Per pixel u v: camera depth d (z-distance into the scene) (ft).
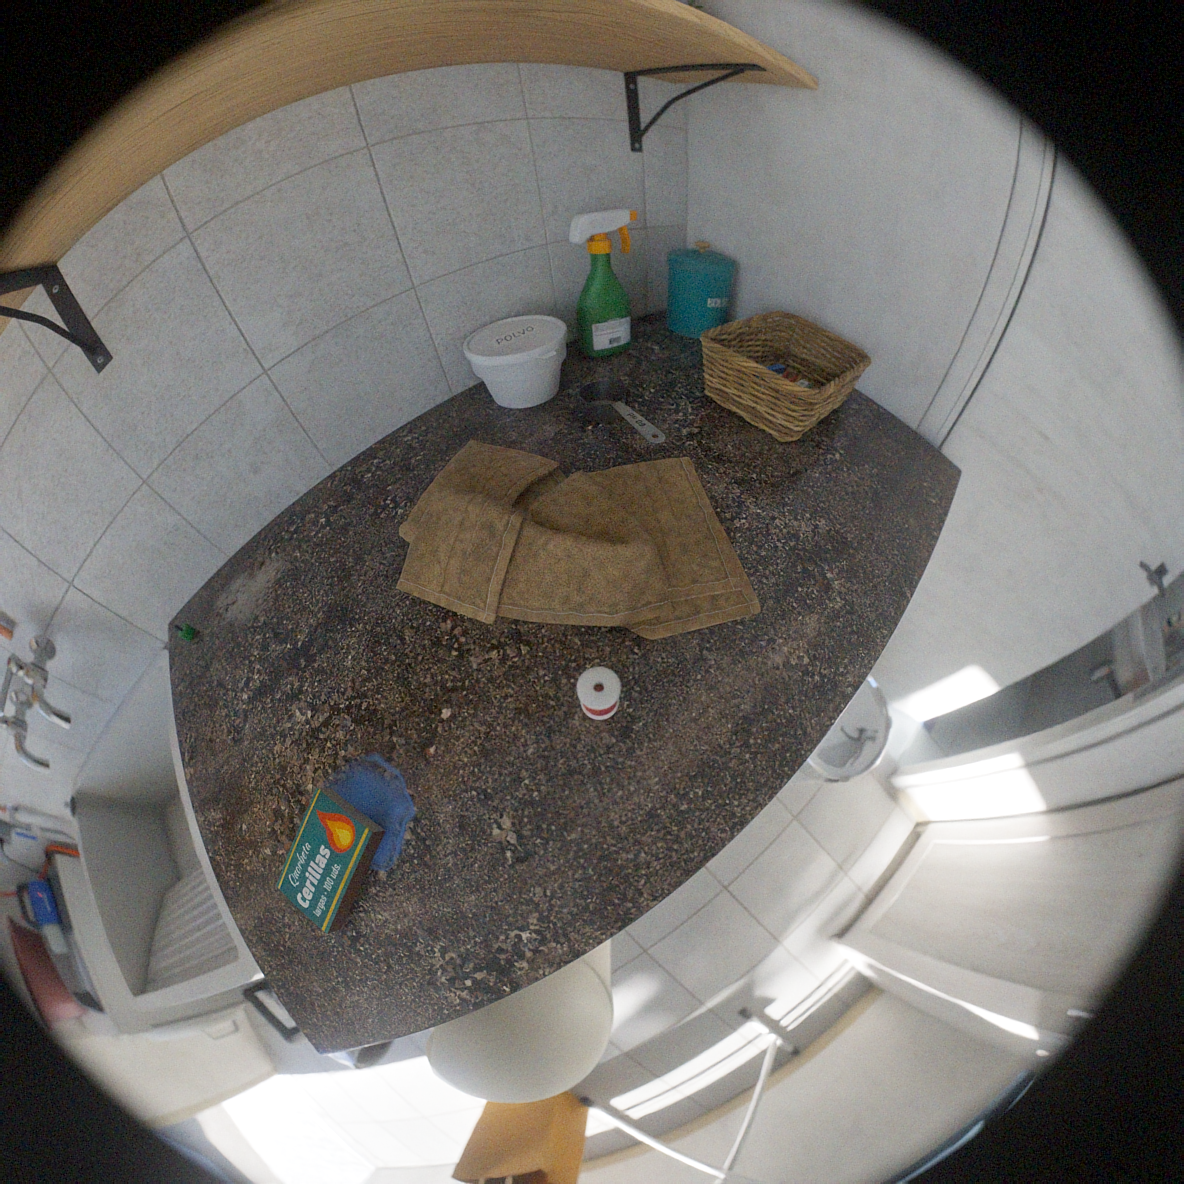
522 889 0.724
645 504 1.146
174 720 1.064
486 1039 0.804
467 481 1.277
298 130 0.322
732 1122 0.994
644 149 0.942
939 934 1.178
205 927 0.824
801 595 0.977
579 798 0.815
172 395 0.740
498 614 1.039
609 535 1.051
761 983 2.206
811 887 2.627
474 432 1.444
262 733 0.950
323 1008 0.529
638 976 2.472
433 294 1.171
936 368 0.984
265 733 0.949
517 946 0.654
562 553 0.961
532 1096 0.655
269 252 0.646
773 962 2.305
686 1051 1.906
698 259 1.292
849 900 2.446
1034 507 0.982
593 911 0.685
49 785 0.707
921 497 1.093
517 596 1.019
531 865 0.750
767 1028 1.845
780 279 1.343
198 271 0.513
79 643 0.819
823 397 0.989
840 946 2.065
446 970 0.624
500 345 1.260
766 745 0.813
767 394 1.123
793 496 1.140
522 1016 0.914
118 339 0.436
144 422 0.706
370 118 0.420
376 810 0.832
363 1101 1.401
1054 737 0.994
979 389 0.890
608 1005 1.164
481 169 0.804
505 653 0.999
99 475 0.646
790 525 1.088
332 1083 1.502
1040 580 1.164
